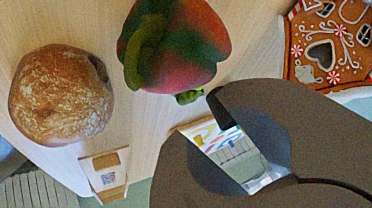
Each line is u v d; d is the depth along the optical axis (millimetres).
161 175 85
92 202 1491
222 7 182
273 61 339
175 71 112
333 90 177
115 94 224
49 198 1302
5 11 94
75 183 428
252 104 74
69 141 141
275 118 59
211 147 658
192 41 112
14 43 115
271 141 85
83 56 139
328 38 183
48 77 115
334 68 180
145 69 118
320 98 50
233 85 104
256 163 2075
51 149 256
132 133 330
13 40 113
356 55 161
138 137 354
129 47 101
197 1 105
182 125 396
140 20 128
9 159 658
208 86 309
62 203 1313
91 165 245
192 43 113
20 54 125
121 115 267
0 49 111
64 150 276
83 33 141
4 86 137
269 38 267
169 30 107
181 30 105
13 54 121
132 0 138
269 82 76
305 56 206
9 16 98
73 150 288
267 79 79
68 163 319
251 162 2070
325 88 189
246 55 280
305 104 53
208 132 482
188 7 101
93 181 310
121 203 1552
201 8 105
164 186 75
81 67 132
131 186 1662
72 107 127
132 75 99
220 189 87
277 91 67
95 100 143
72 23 129
